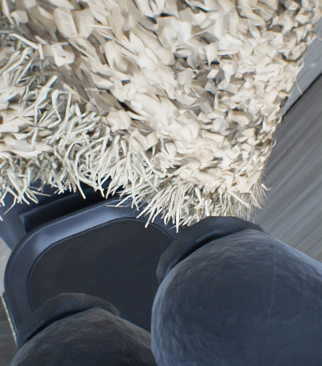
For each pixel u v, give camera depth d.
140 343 0.072
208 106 0.162
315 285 0.058
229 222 0.065
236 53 0.157
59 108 0.152
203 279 0.058
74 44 0.144
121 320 0.075
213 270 0.059
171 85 0.154
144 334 0.075
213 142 0.172
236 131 0.177
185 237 0.065
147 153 0.166
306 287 0.058
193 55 0.151
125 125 0.158
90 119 0.155
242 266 0.058
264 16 0.152
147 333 0.076
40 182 0.339
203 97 0.160
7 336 0.896
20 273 0.326
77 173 0.162
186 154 0.172
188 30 0.145
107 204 0.336
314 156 0.377
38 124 0.153
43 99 0.149
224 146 0.178
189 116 0.163
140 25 0.143
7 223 0.357
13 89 0.157
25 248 0.330
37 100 0.149
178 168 0.172
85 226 0.335
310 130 0.379
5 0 0.139
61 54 0.145
